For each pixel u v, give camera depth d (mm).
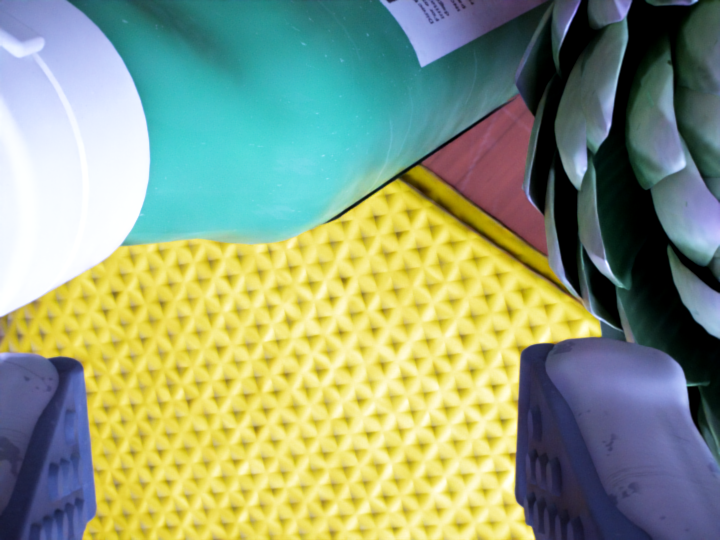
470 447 340
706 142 180
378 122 220
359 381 346
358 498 357
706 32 180
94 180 175
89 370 377
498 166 328
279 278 346
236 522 374
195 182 199
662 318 219
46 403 121
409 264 330
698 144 182
